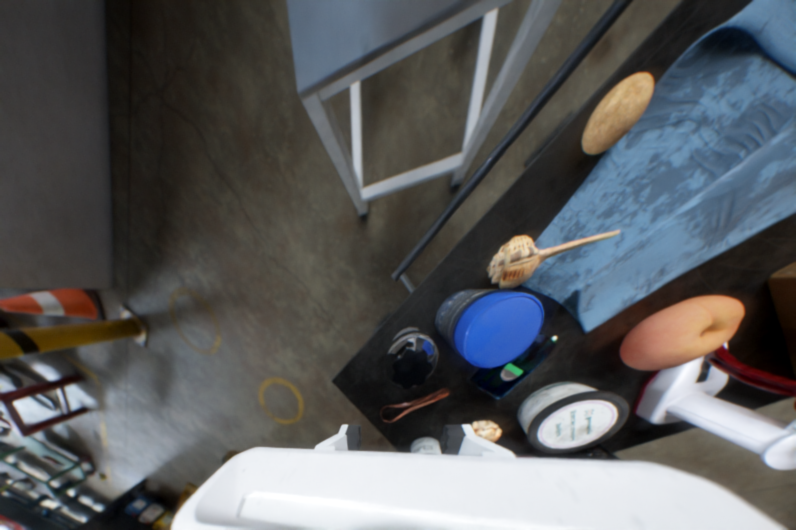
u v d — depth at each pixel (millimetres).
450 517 73
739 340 272
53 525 3945
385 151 782
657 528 58
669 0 527
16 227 930
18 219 920
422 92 690
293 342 1319
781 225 218
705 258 239
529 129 681
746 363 283
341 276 1048
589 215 244
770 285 239
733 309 221
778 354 271
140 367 1809
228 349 1473
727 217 213
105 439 2807
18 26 666
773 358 274
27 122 785
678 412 294
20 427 1956
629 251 241
